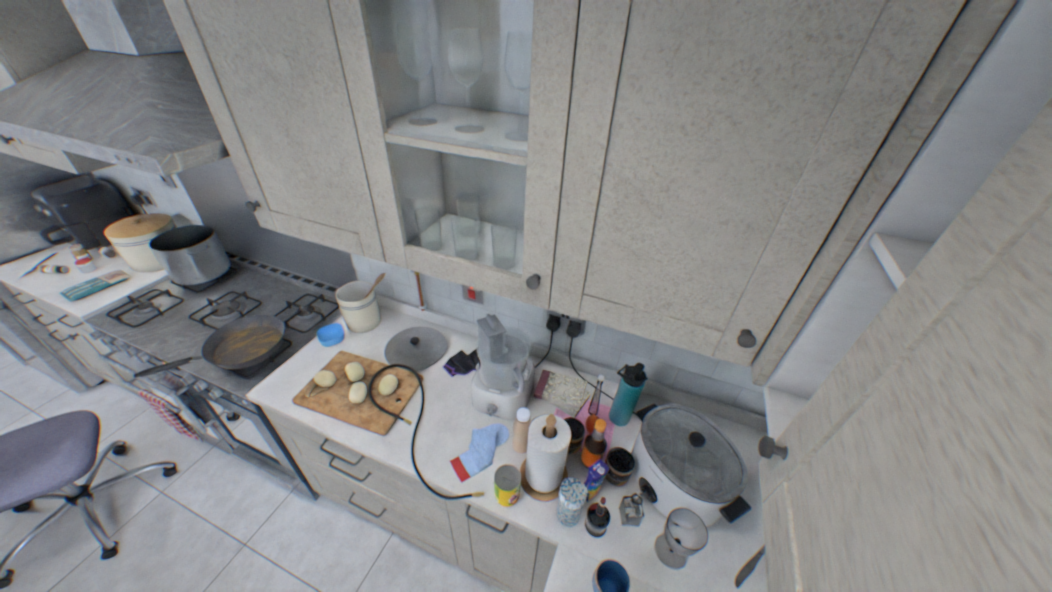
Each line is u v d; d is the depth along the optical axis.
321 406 1.322
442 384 1.435
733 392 1.285
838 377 0.495
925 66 0.483
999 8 0.407
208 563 1.739
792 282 0.695
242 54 0.898
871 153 0.551
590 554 1.011
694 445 1.020
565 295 0.917
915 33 0.471
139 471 1.932
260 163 1.089
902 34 0.476
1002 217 0.322
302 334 1.644
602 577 0.956
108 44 1.181
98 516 1.878
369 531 1.860
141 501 1.937
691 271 0.766
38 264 1.950
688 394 1.356
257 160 1.087
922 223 0.527
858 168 0.566
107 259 2.014
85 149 1.070
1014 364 0.286
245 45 0.881
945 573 0.293
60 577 1.682
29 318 2.097
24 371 2.554
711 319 0.809
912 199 0.516
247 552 1.776
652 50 0.589
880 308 0.608
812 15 0.502
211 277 1.851
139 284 1.856
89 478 1.886
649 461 1.053
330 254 1.734
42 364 2.276
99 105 1.099
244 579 1.696
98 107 1.097
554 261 0.888
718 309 0.790
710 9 0.537
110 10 1.098
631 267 0.814
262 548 1.791
